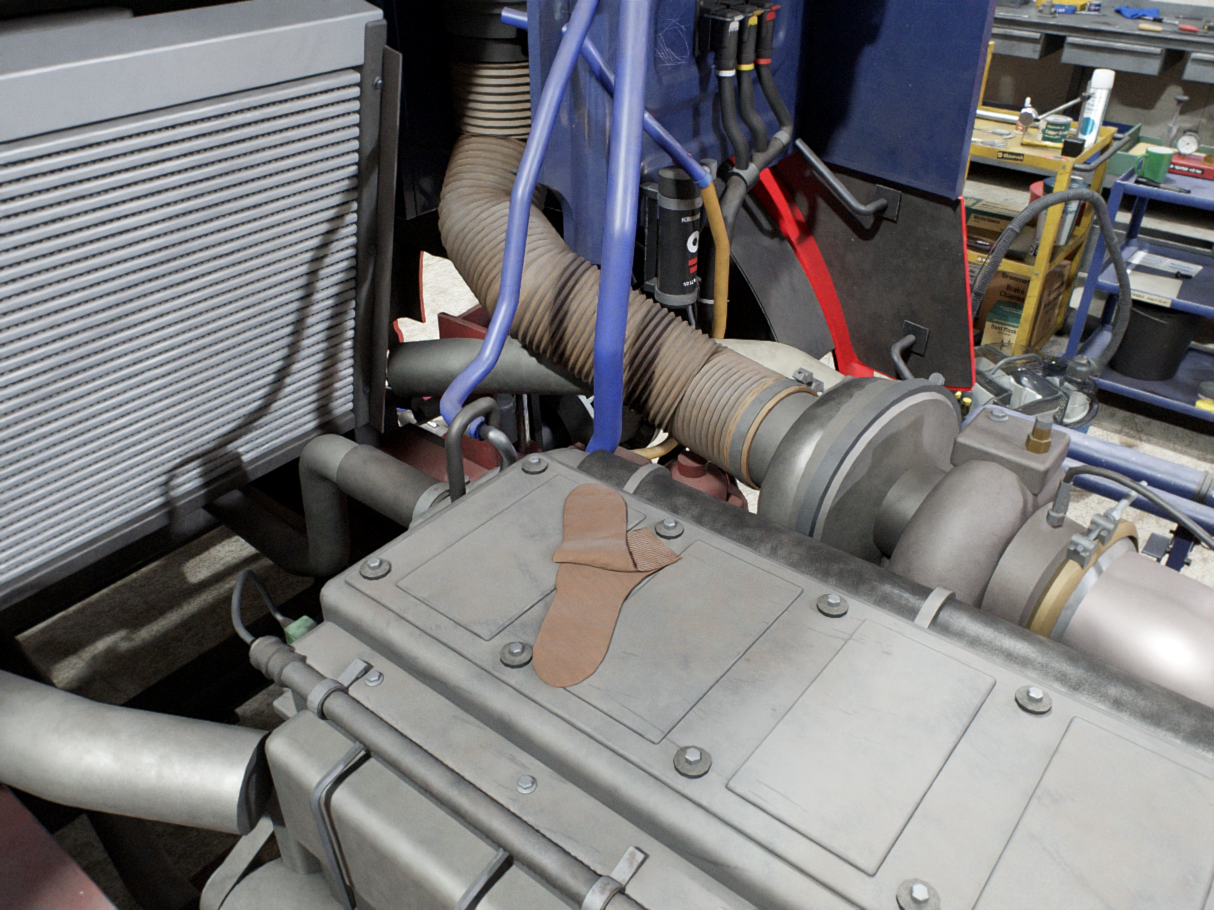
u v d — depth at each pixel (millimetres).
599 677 752
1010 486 930
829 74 1708
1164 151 3146
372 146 1283
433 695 789
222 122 1099
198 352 1257
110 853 1334
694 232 1372
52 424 1143
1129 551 928
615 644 781
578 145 1282
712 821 658
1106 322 3719
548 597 833
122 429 1230
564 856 662
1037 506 950
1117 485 1614
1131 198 5507
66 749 814
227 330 1273
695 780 678
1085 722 718
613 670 758
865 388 1066
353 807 766
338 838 795
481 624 799
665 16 1316
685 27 1359
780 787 669
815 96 1749
